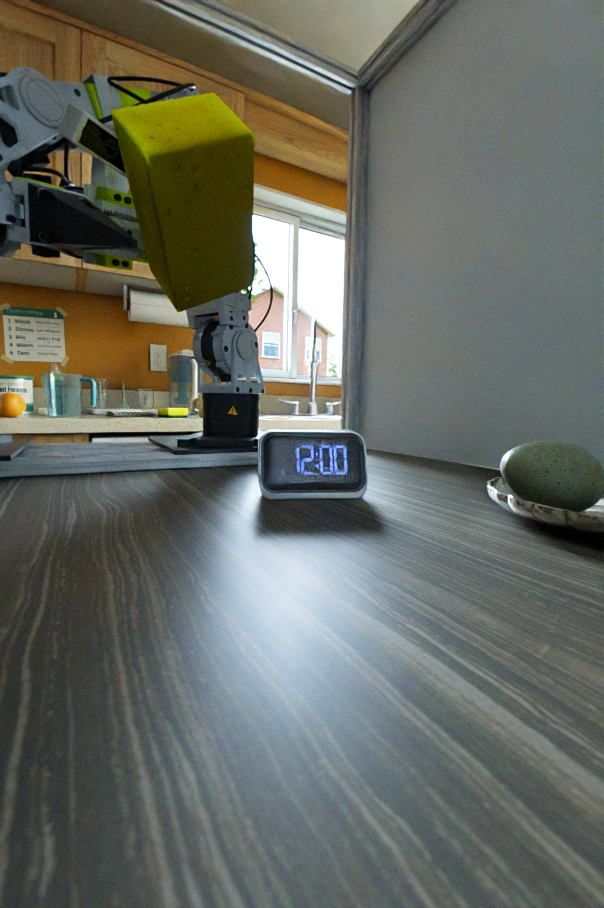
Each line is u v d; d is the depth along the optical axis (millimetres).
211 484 421
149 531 259
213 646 136
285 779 87
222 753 93
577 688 117
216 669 124
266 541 246
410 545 244
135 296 1452
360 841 74
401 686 118
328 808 80
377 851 72
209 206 263
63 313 1553
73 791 82
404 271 730
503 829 76
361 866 69
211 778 86
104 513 299
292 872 68
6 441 553
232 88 1476
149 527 268
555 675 123
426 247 681
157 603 165
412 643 140
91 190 329
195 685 116
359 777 87
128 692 112
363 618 157
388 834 75
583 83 453
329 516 306
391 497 377
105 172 338
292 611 161
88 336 1609
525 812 79
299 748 95
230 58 1629
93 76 379
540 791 84
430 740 98
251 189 269
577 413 480
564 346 490
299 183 1996
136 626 147
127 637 140
